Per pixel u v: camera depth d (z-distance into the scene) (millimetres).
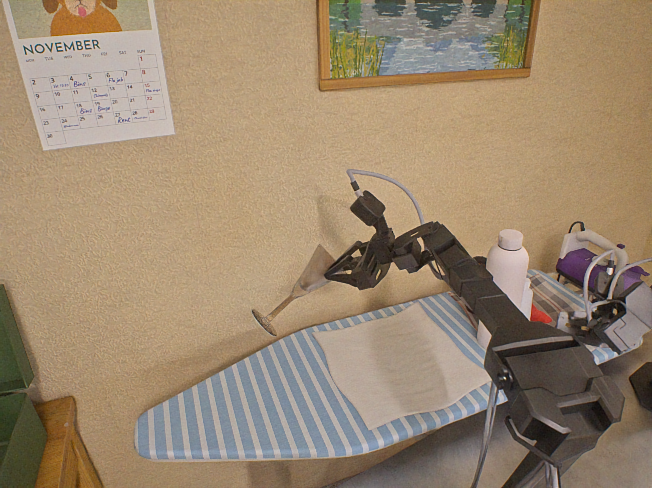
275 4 814
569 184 1313
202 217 942
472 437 863
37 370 950
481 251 1295
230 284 1036
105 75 758
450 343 1004
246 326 1104
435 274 716
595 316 814
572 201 1351
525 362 419
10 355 843
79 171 814
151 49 767
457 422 898
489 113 1096
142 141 833
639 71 1224
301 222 1035
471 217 1223
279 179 969
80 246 873
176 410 848
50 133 764
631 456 803
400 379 909
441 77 985
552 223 1359
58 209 828
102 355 993
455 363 946
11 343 801
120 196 861
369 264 707
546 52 1080
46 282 877
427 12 918
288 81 885
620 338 711
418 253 706
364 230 1109
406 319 1090
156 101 807
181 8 761
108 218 870
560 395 392
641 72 1229
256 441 782
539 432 405
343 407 848
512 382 412
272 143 928
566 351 428
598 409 385
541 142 1200
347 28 874
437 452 836
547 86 1126
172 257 955
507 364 420
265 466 1357
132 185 861
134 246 914
